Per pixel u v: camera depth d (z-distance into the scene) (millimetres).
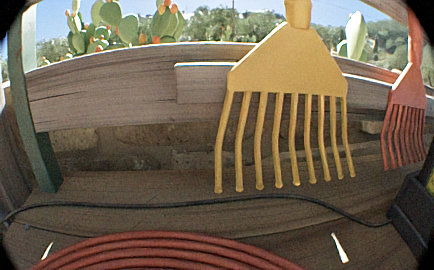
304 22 167
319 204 286
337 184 325
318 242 224
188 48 221
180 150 423
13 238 174
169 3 931
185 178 346
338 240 221
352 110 280
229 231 250
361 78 214
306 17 164
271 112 268
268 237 239
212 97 208
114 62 216
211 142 401
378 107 235
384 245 194
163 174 353
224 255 208
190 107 254
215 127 386
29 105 216
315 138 448
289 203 292
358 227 234
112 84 227
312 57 190
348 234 227
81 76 215
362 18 876
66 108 230
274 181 340
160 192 312
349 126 421
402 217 202
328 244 218
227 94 200
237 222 263
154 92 240
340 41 42006
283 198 303
